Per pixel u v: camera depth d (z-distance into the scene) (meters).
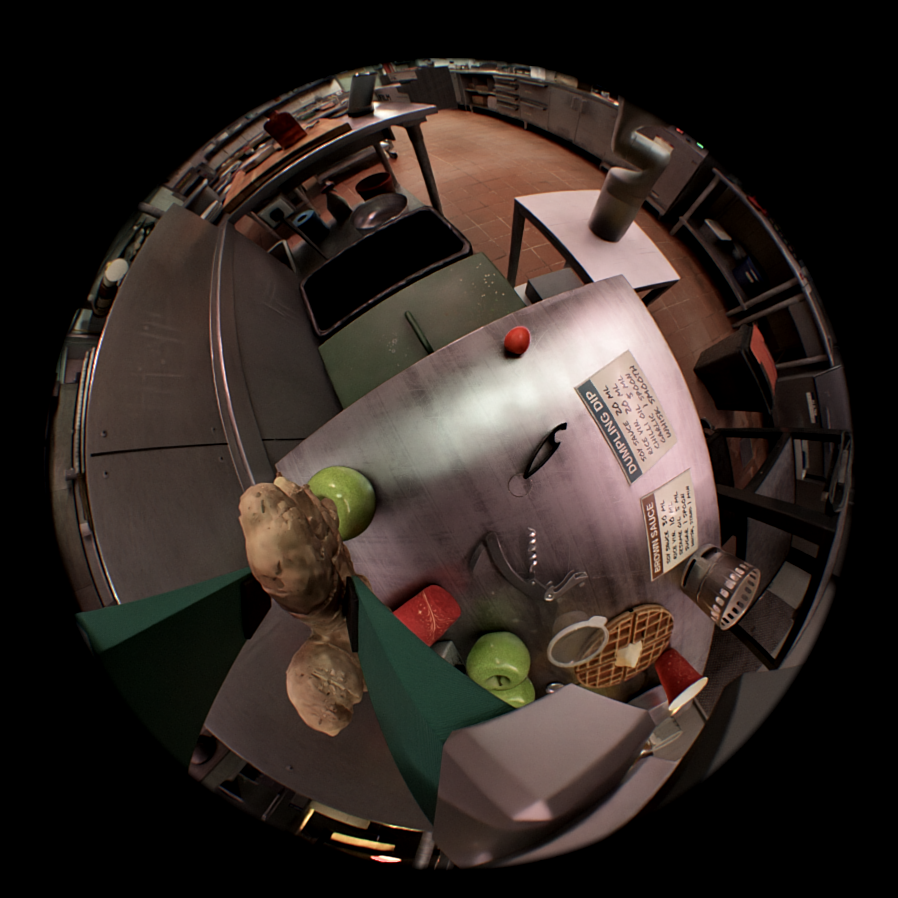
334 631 0.080
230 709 0.077
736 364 0.557
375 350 0.528
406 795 0.111
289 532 0.055
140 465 0.107
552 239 0.386
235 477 0.239
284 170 0.208
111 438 0.070
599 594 0.251
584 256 0.364
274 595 0.053
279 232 1.169
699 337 0.867
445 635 0.285
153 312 0.114
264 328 0.391
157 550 0.103
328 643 0.074
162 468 0.136
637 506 0.236
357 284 0.697
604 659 0.243
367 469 0.276
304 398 0.463
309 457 0.286
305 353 0.536
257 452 0.283
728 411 0.876
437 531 0.271
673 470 0.225
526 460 0.251
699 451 0.216
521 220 0.436
